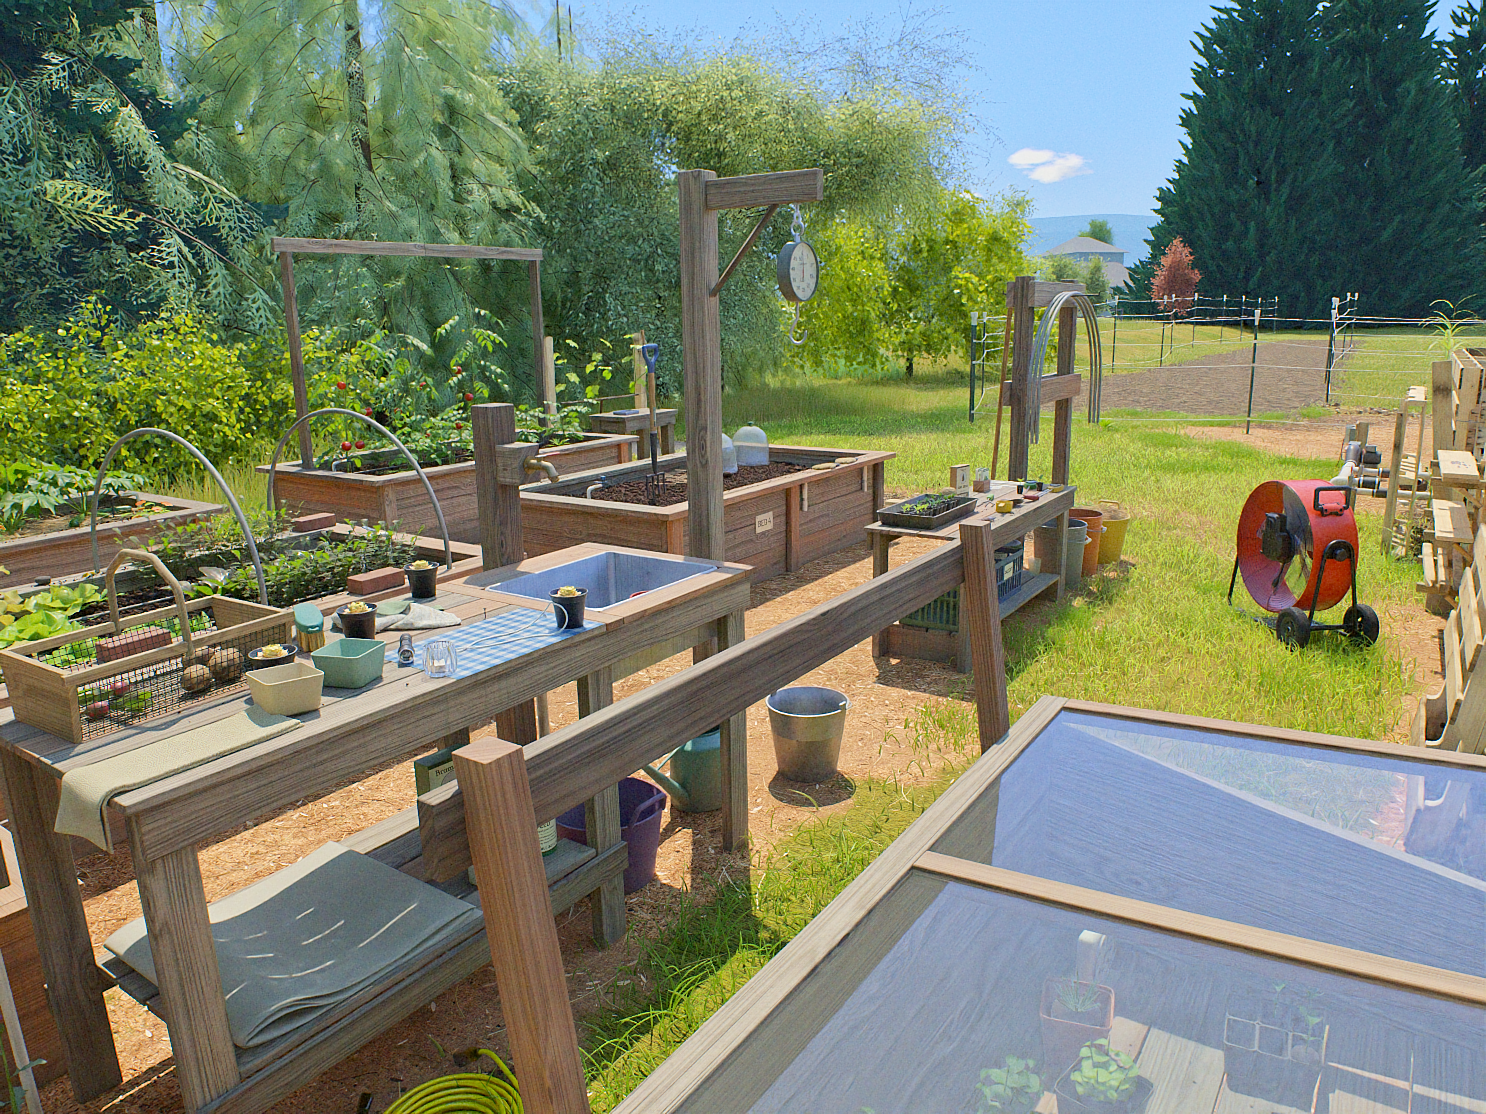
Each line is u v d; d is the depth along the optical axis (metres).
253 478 9.807
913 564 1.503
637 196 15.556
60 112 9.796
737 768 2.989
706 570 2.905
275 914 2.199
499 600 2.585
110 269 10.684
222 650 2.027
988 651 1.657
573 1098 0.851
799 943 1.057
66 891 1.962
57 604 3.729
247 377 10.423
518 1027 0.833
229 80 13.188
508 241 15.797
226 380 10.106
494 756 0.796
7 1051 2.007
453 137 14.796
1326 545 4.576
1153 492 8.735
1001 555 5.316
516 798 0.808
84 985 2.008
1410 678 4.240
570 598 2.303
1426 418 14.415
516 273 14.866
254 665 1.934
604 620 2.398
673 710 1.032
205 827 1.614
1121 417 14.947
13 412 8.058
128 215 11.393
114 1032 2.243
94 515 4.030
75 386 8.822
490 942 0.829
